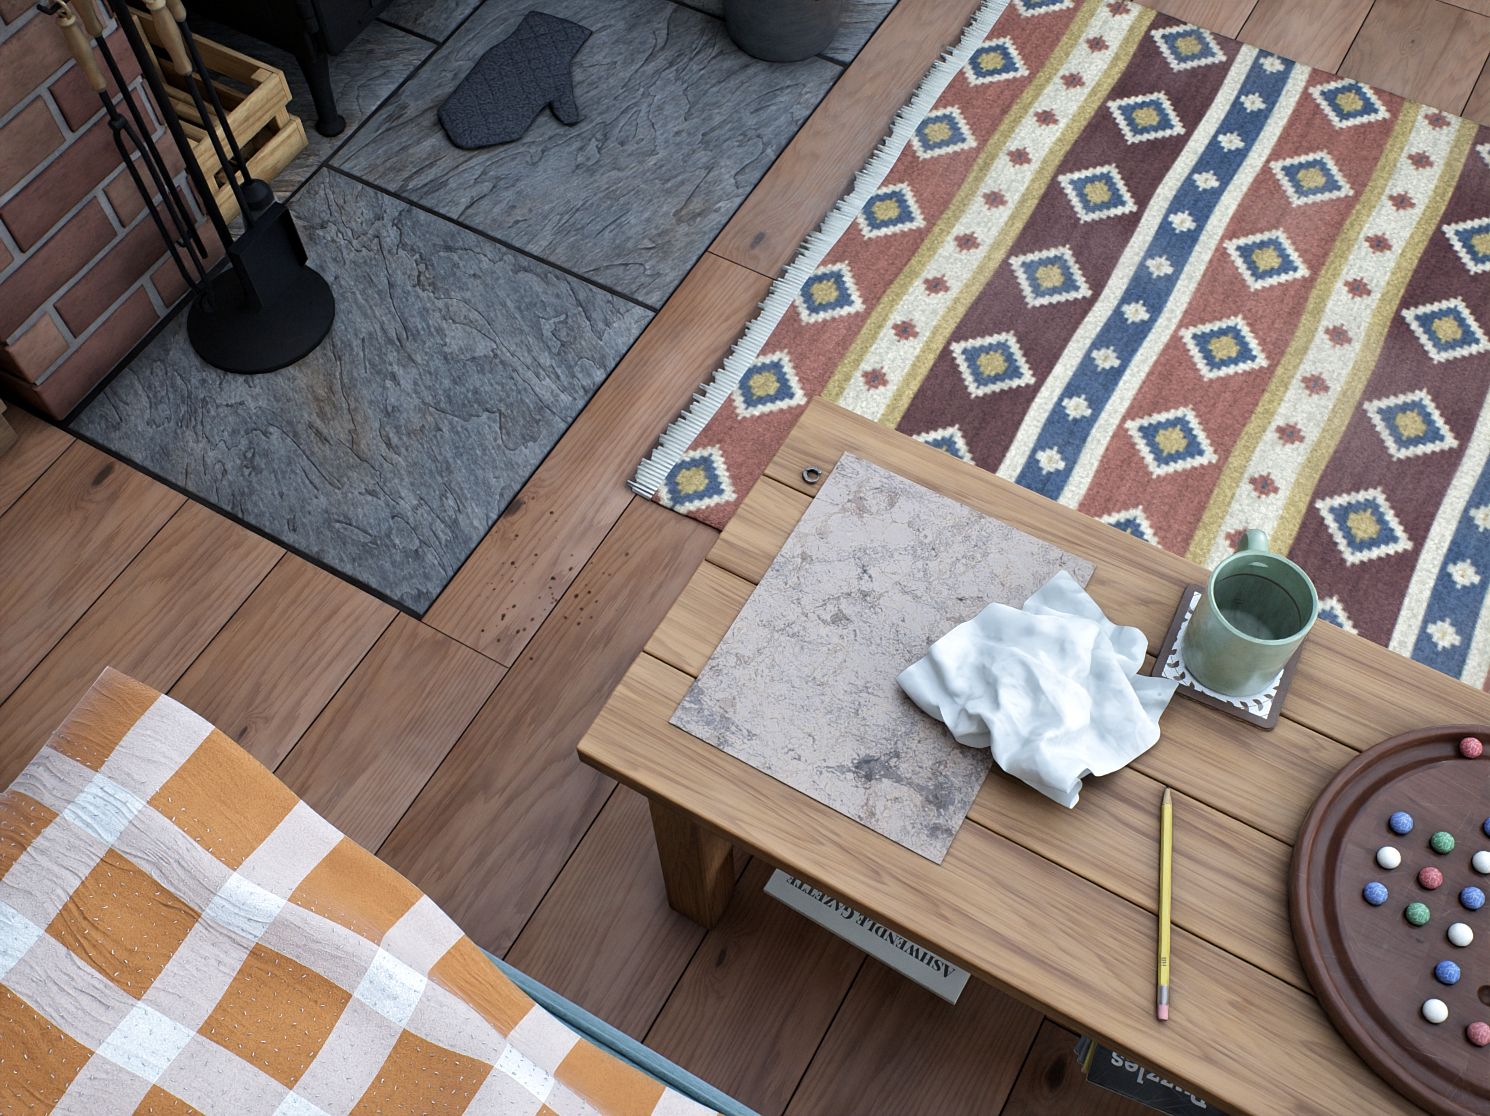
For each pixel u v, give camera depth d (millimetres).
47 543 1746
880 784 1114
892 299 1912
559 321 1909
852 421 1290
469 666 1655
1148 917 1061
